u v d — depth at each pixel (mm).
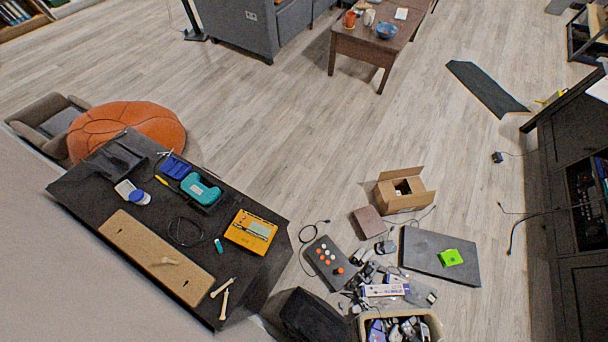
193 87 2055
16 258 414
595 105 1282
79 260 551
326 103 1962
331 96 2009
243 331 819
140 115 1522
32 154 1450
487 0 3003
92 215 786
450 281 1241
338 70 2204
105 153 897
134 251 710
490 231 1387
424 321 1081
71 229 700
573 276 1044
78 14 2718
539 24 2687
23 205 646
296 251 1315
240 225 738
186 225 771
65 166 1605
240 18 1946
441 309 1172
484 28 2633
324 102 1968
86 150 1267
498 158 1615
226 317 635
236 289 671
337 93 2030
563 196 1240
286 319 907
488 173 1604
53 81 2079
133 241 726
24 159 1183
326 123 1840
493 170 1618
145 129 1400
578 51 2205
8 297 325
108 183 852
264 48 2069
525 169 1624
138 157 888
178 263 692
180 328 551
